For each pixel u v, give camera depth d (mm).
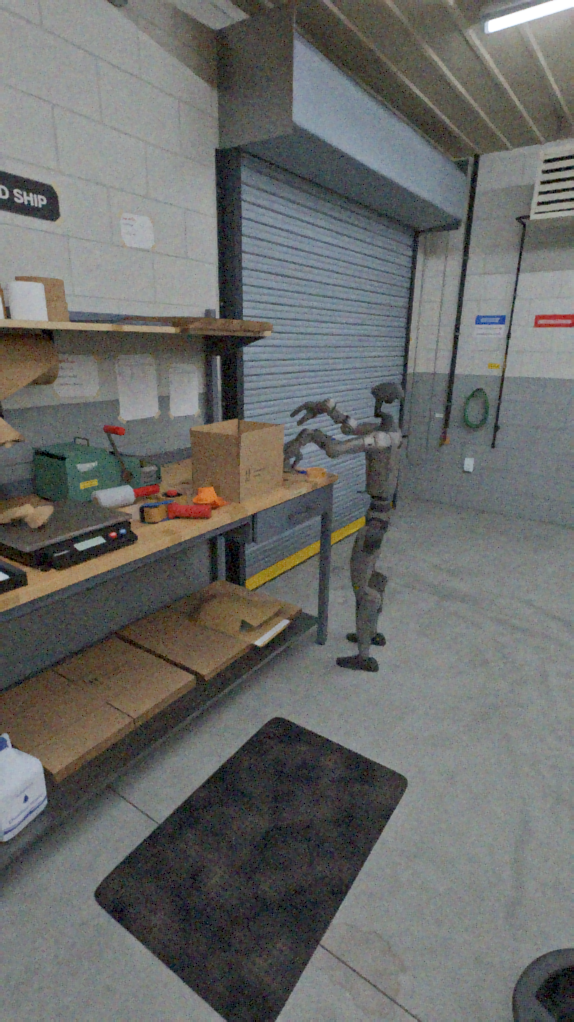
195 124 2383
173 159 2321
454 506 5077
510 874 1577
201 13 2307
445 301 4693
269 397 3103
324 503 2403
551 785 1893
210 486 2031
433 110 3463
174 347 2517
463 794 1844
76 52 1912
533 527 4537
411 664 2572
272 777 1882
